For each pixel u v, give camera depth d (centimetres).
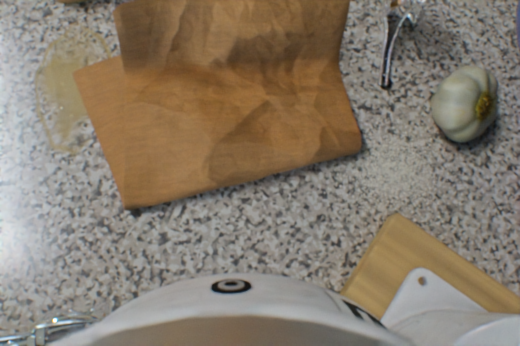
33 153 26.7
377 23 31.7
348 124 27.4
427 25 32.1
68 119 27.5
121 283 25.0
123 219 26.1
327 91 28.8
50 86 27.9
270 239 26.5
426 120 29.8
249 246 26.3
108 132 27.1
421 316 22.8
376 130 29.3
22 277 24.6
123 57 27.5
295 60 29.5
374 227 27.3
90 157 26.9
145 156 26.1
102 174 26.7
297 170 27.9
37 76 28.1
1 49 28.4
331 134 26.9
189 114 26.1
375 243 25.8
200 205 26.7
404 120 29.7
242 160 25.8
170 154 26.0
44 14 29.4
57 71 28.3
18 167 26.3
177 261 25.7
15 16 29.2
